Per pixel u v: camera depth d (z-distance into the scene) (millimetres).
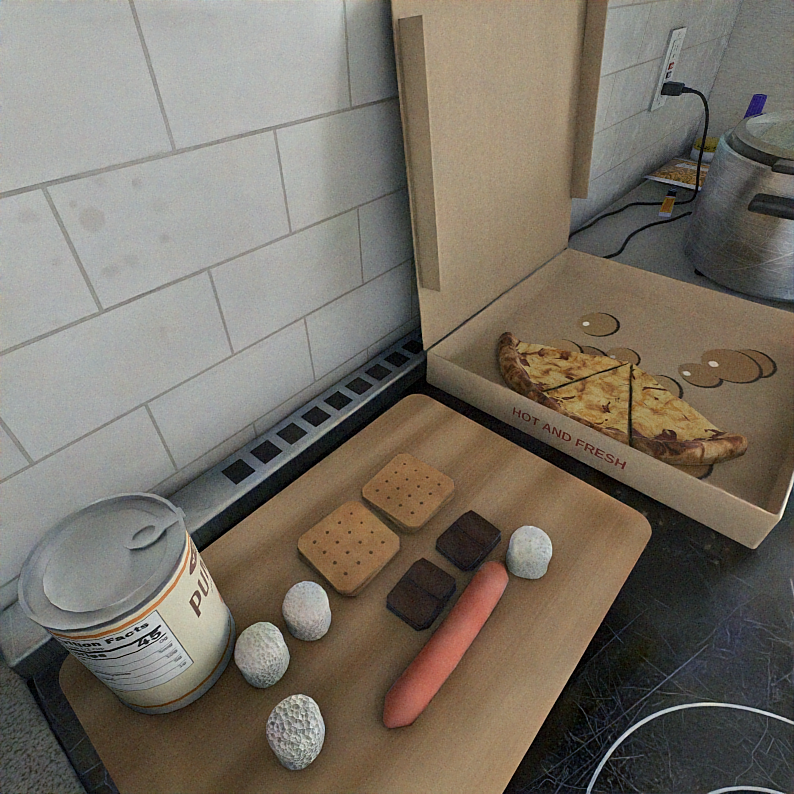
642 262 764
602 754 292
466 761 275
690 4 824
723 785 280
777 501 390
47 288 280
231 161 331
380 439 461
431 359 525
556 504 404
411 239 517
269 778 270
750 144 615
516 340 582
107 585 238
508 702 296
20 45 230
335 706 296
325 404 493
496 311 610
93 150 269
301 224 399
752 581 372
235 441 446
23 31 229
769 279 633
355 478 427
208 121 309
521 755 277
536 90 525
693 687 318
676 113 1012
